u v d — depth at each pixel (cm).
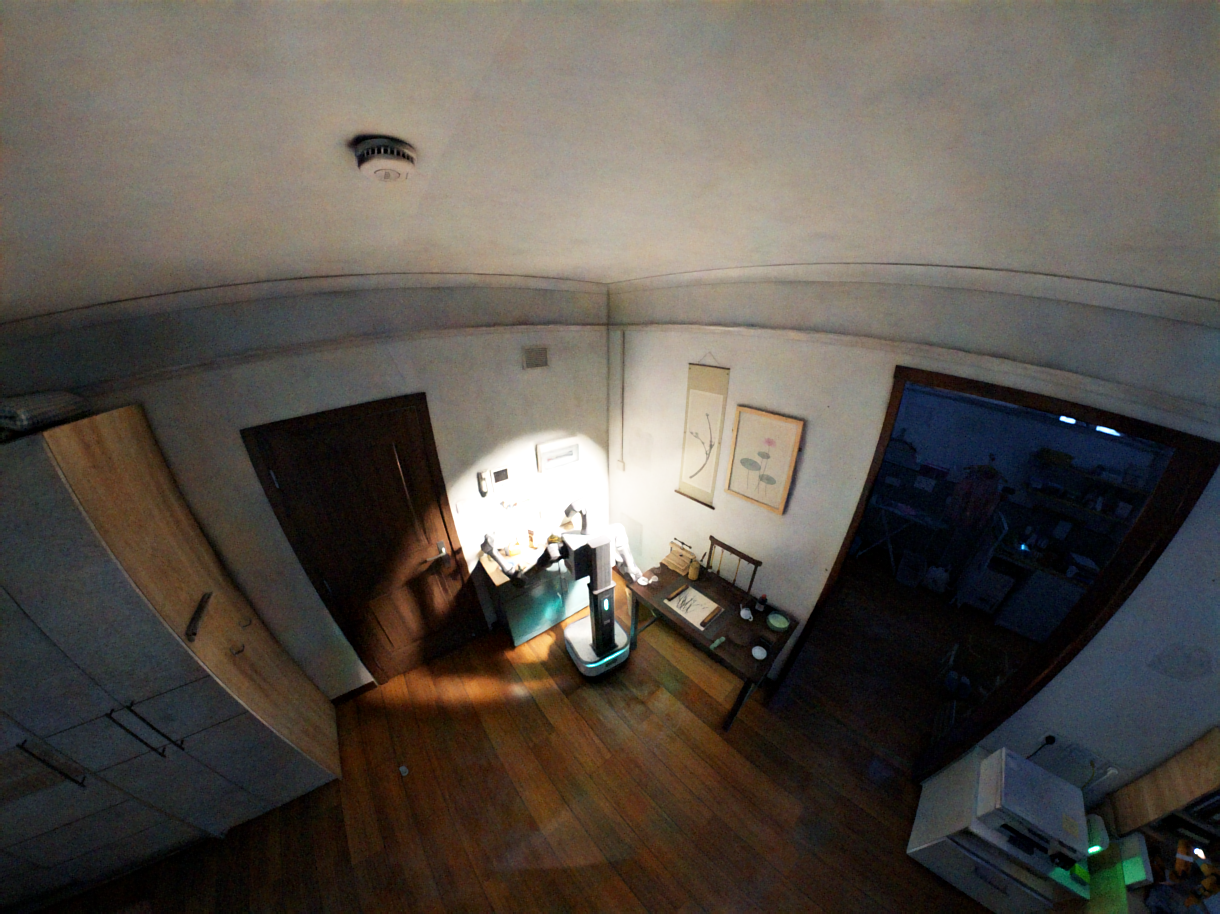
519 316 189.7
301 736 115.2
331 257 88.0
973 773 93.1
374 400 148.7
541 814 133.2
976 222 48.9
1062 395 68.0
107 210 22.2
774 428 161.6
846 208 61.5
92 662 44.7
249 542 119.0
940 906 71.7
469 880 99.0
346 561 159.7
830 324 126.1
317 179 41.3
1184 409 39.6
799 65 24.3
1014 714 89.5
